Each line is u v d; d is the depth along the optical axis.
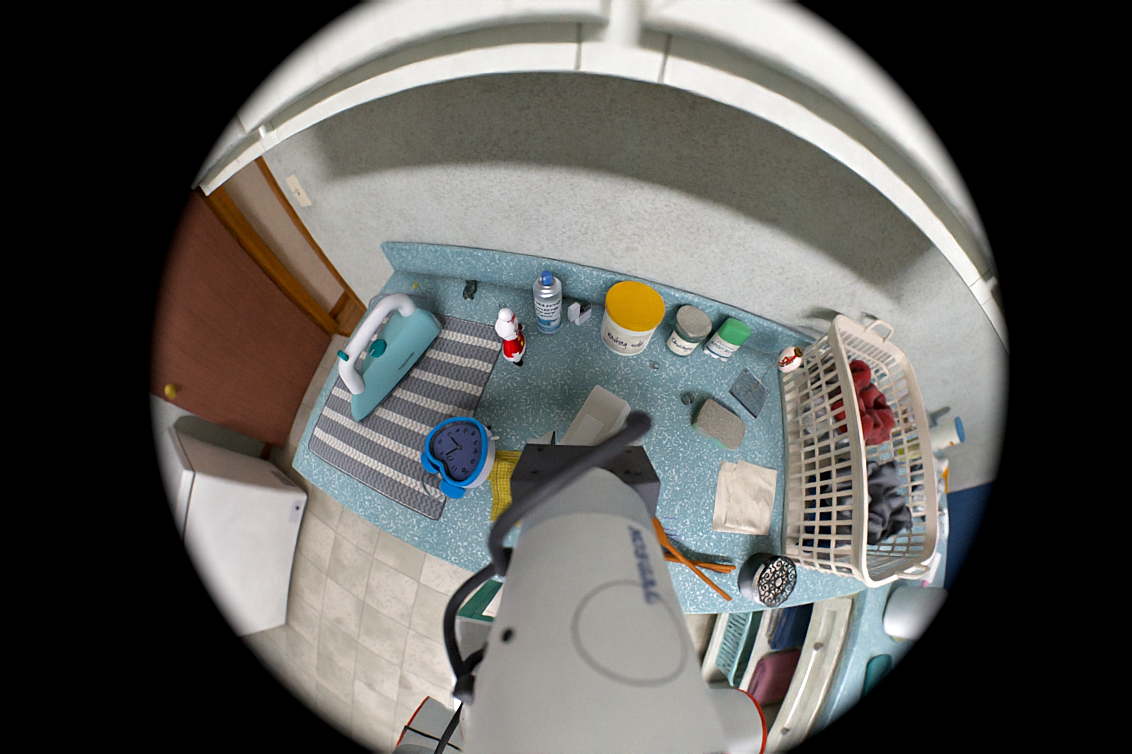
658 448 0.486
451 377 0.518
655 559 0.094
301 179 0.376
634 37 0.054
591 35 0.056
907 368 0.374
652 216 0.414
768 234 0.364
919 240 0.206
